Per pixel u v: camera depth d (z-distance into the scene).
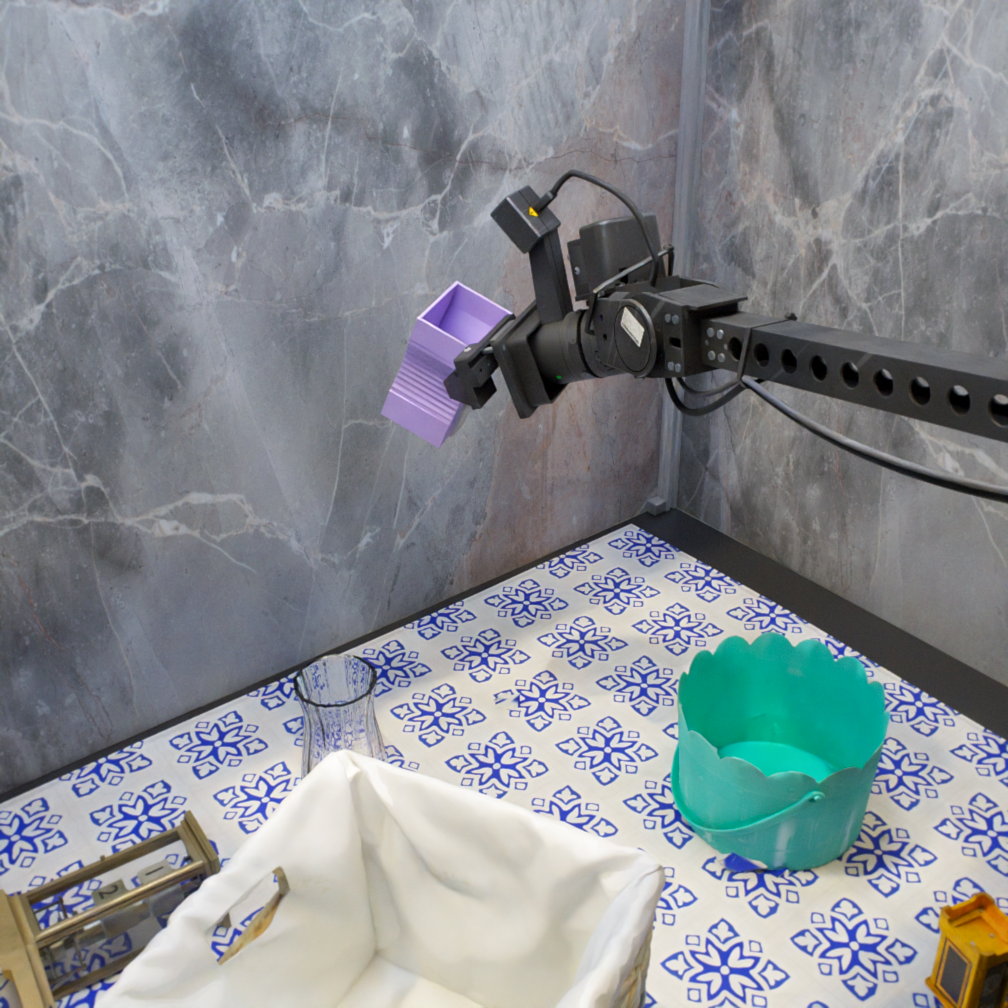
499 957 0.812
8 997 0.898
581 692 1.212
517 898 0.798
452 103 1.111
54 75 0.882
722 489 1.467
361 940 0.863
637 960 0.733
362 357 1.161
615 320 0.837
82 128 0.909
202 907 0.715
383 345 1.171
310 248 1.076
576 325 0.913
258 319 1.071
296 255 1.070
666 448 1.506
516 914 0.801
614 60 1.214
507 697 1.191
